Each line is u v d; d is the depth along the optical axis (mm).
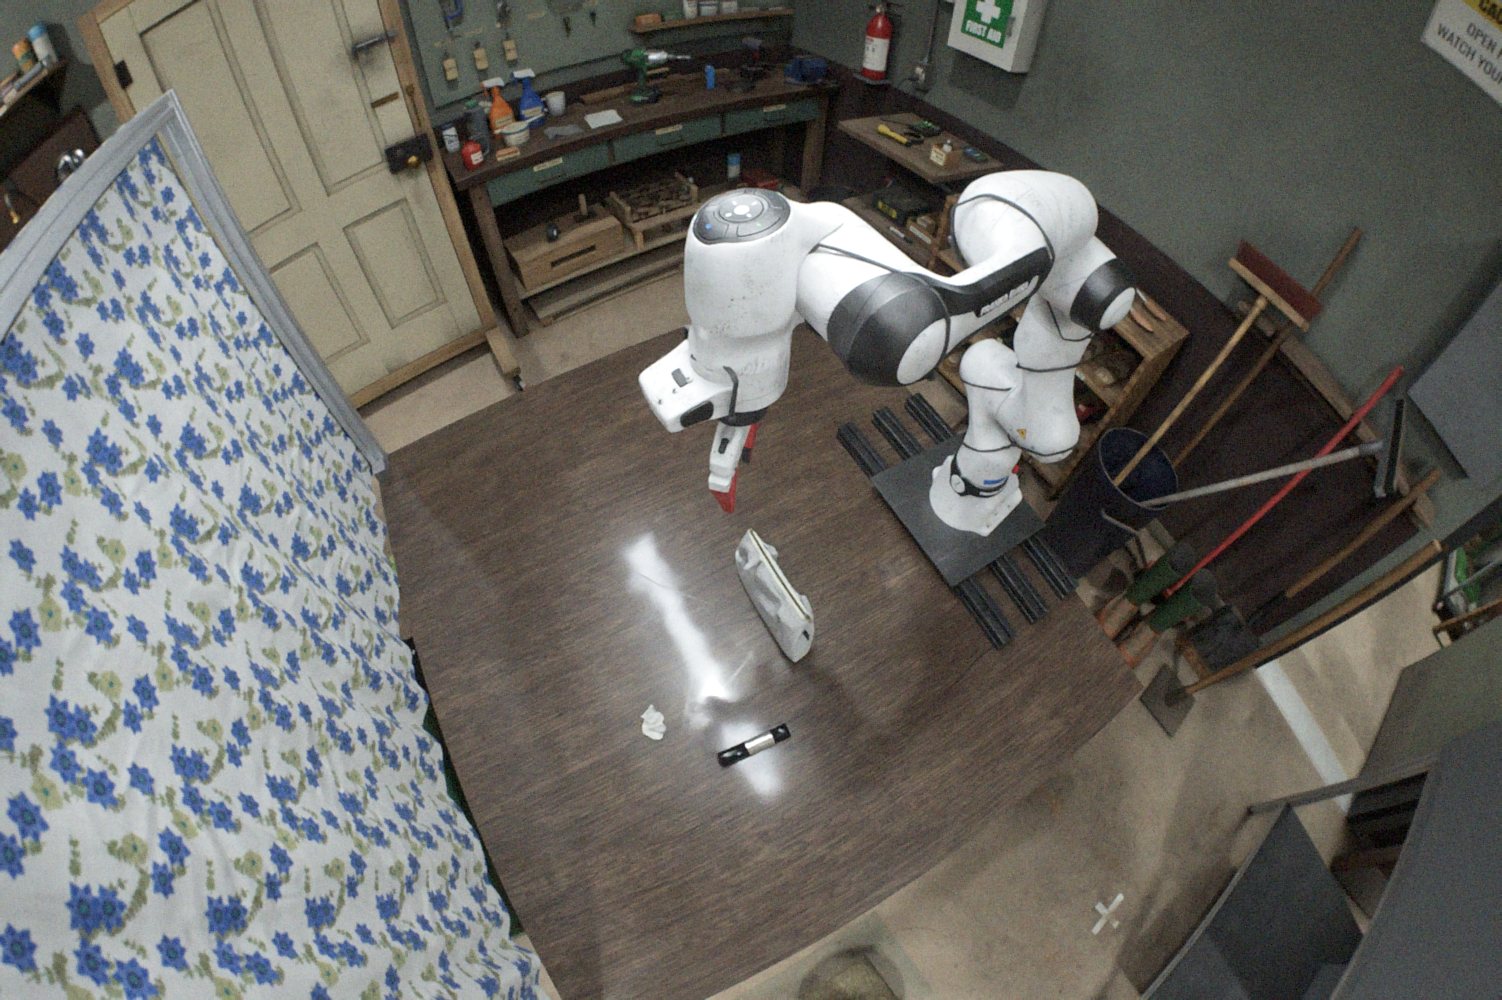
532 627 1111
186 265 566
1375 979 448
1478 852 405
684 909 860
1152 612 1738
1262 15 722
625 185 2653
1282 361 1251
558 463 1308
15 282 186
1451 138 451
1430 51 366
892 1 1738
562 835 916
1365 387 1023
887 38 1831
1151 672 1785
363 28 1102
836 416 1389
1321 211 921
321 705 634
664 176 2728
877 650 1103
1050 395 823
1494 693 904
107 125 897
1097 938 1336
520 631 1106
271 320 843
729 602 1149
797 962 1361
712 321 422
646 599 1148
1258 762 1577
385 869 564
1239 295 1305
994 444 1000
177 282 527
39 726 186
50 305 269
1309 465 1000
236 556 564
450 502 1252
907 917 1422
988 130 1808
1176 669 1786
